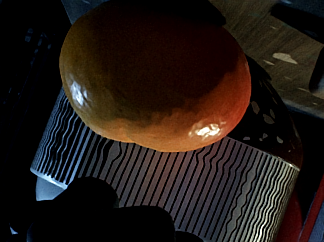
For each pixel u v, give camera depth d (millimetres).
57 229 98
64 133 375
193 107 283
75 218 99
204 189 354
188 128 287
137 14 287
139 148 353
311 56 314
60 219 99
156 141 293
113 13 290
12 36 6793
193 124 286
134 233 98
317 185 520
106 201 250
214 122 291
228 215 359
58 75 7710
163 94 279
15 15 6937
